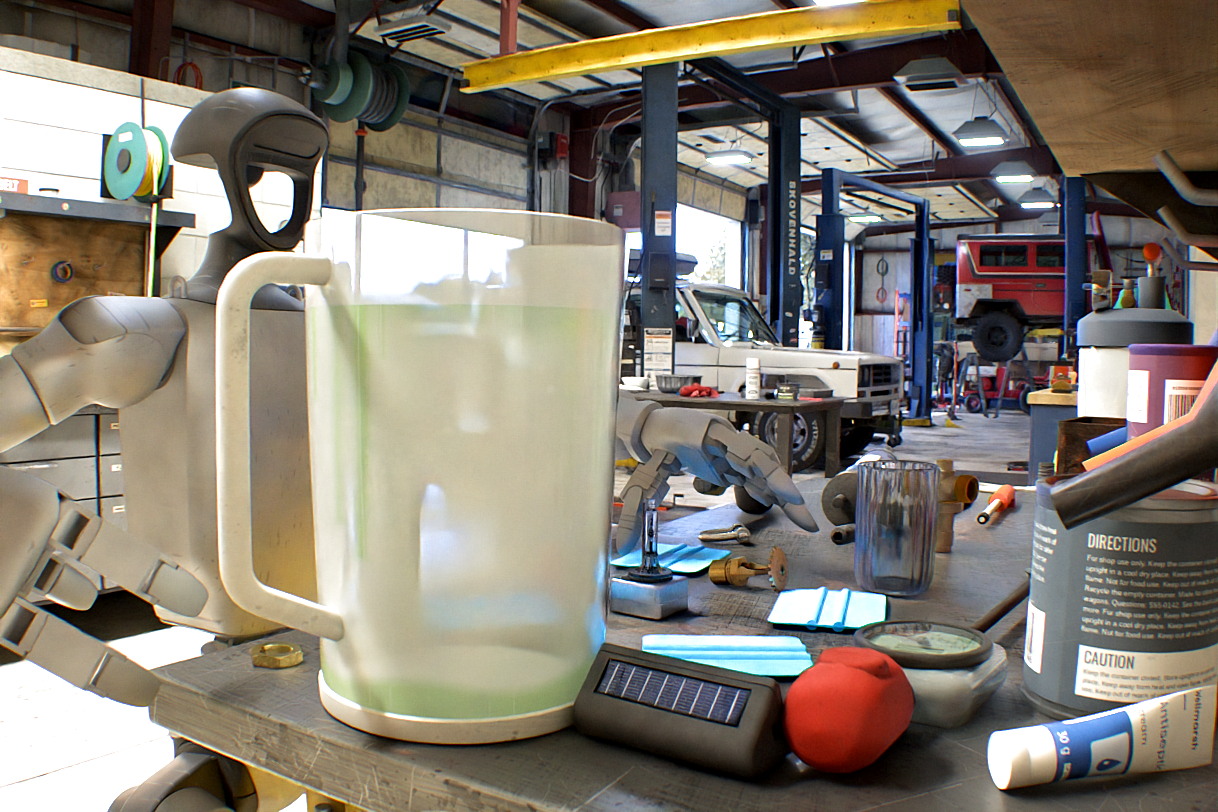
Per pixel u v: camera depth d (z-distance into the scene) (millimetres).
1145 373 650
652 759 451
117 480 3419
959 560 896
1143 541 455
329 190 10302
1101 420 995
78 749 2460
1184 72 776
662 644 613
